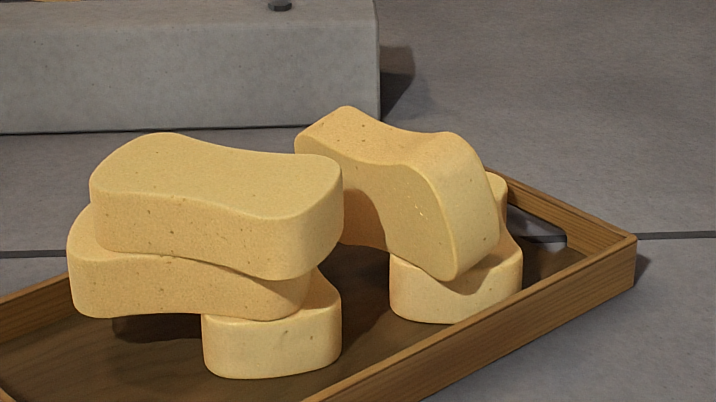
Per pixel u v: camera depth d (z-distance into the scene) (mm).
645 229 1260
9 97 1435
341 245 1216
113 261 1004
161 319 1113
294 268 969
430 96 1524
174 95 1442
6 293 1170
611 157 1390
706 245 1234
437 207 1017
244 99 1446
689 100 1512
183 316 1117
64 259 1219
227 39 1436
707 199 1310
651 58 1618
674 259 1213
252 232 958
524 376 1061
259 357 1030
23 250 1234
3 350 1075
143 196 986
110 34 1431
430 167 1014
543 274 1171
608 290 1148
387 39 1674
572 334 1111
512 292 1101
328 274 1173
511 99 1516
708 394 1038
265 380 1039
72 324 1107
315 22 1441
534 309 1087
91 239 1029
